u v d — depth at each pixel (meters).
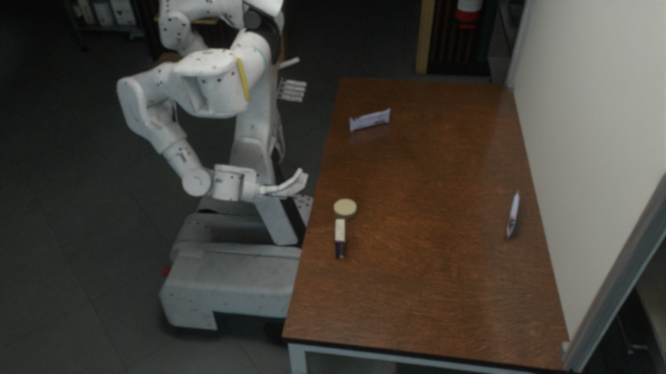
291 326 1.320
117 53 3.892
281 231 1.879
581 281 1.224
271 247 1.933
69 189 2.797
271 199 1.774
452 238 1.520
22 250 2.489
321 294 1.389
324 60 3.738
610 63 1.164
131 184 2.812
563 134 1.431
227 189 1.445
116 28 3.762
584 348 1.153
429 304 1.356
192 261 1.912
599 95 1.208
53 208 2.693
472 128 1.909
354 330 1.306
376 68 3.634
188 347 2.081
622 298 1.018
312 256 1.486
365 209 1.619
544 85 1.653
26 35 4.126
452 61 3.469
